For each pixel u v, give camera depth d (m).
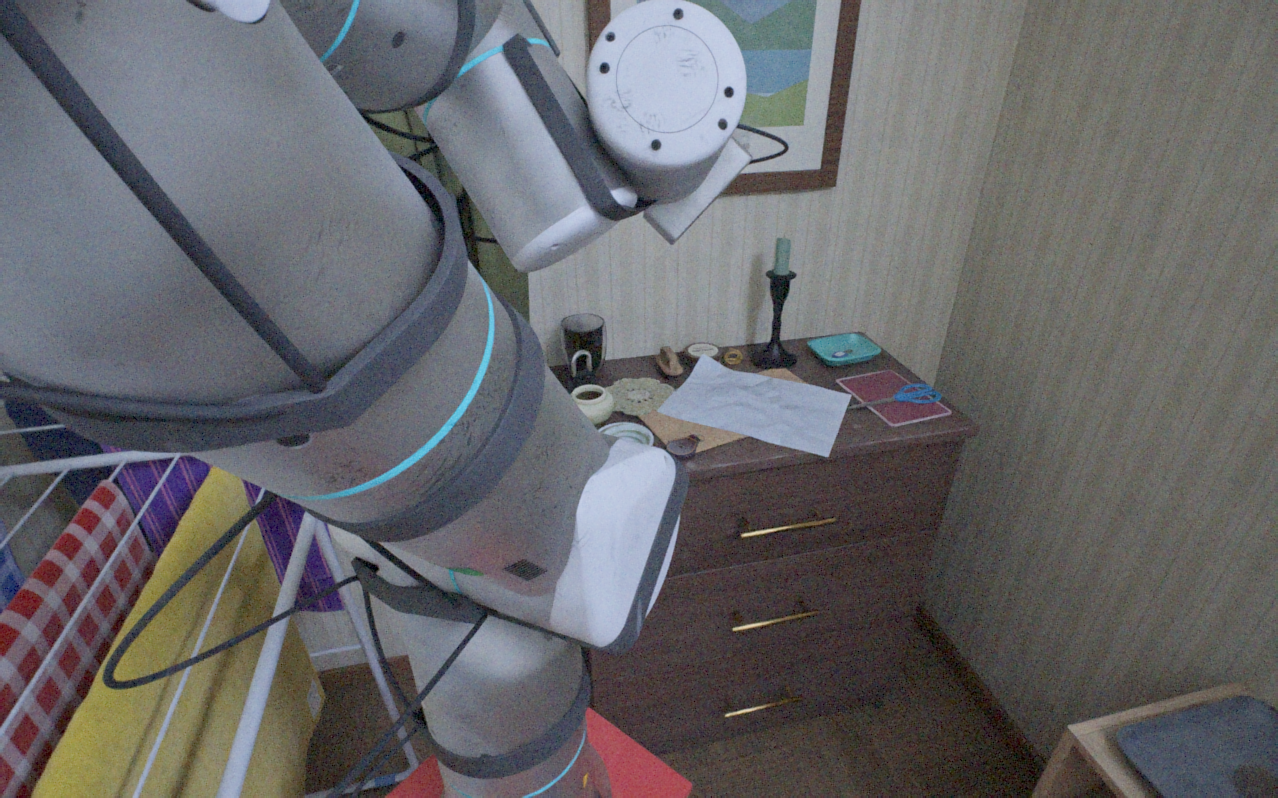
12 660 0.636
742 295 1.349
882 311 1.450
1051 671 1.332
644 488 0.355
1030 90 1.209
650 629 1.196
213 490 0.819
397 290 0.174
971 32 1.196
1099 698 1.225
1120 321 1.090
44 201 0.114
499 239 0.448
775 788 1.391
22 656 0.648
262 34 0.133
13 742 0.626
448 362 0.199
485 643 0.433
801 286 1.371
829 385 1.248
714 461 1.039
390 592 0.411
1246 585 0.948
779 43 1.116
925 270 1.424
